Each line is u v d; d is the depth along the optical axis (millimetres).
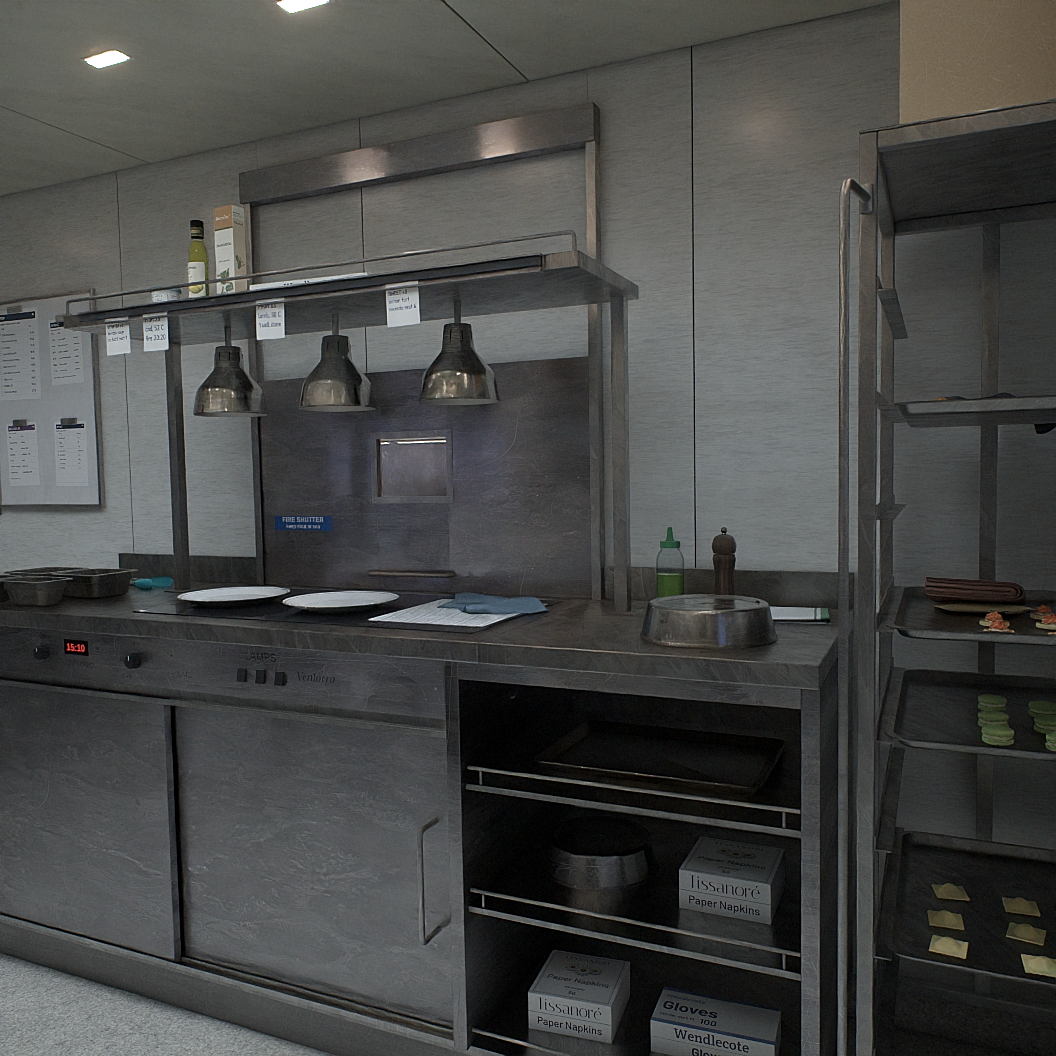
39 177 2830
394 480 5316
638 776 1707
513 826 1925
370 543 2457
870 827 1395
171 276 2728
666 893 1777
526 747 1946
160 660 2015
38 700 2203
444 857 1778
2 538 3122
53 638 2156
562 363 2192
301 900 1936
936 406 1345
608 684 1573
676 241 2085
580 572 2207
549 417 2215
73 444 2930
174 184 2700
